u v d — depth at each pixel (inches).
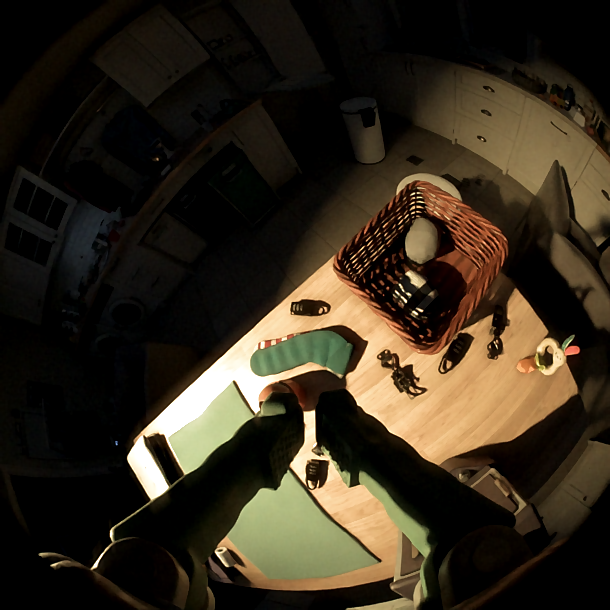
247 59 38.12
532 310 9.48
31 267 31.92
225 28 23.10
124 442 60.93
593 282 7.91
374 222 12.24
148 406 33.86
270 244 68.61
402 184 29.82
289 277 61.79
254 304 64.26
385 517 9.57
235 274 71.32
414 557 3.59
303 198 69.03
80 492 52.40
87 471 36.39
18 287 28.96
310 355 15.51
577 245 13.76
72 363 65.92
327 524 10.80
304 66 43.54
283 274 62.99
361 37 29.52
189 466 17.64
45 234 31.95
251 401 17.20
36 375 39.53
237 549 12.01
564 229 12.19
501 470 6.15
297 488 12.99
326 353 15.10
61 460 28.04
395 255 15.36
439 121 46.06
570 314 14.75
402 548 4.92
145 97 28.39
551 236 13.46
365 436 2.51
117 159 42.59
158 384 37.91
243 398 17.55
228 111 41.91
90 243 56.97
